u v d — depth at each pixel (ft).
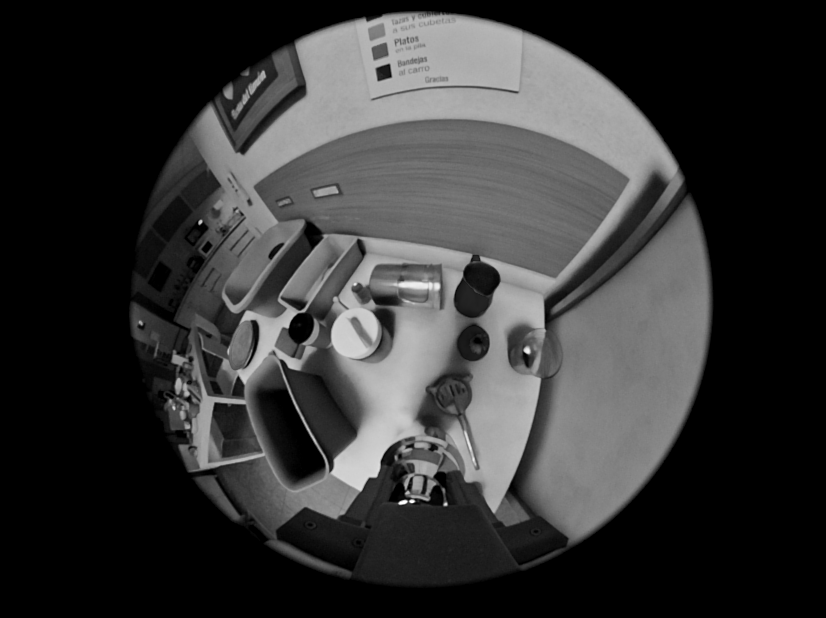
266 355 1.048
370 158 0.672
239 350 1.035
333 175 0.812
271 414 0.528
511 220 0.767
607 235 0.497
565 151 0.318
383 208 1.008
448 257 1.210
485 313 1.103
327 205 1.095
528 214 0.685
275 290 1.080
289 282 1.104
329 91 0.284
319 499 1.683
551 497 0.235
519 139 0.381
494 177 0.594
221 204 4.135
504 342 0.984
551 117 0.232
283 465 0.340
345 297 1.279
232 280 1.042
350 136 0.546
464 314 1.072
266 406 0.538
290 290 1.128
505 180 0.584
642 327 0.249
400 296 0.954
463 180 0.672
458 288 1.000
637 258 0.292
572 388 0.578
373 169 0.738
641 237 0.237
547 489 0.295
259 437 0.367
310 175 0.822
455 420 0.777
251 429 2.540
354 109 0.405
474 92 0.269
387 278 0.943
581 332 0.660
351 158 0.682
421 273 0.923
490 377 0.884
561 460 0.363
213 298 4.831
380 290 0.957
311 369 0.985
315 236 1.524
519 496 0.404
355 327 0.763
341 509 1.599
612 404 0.281
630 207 0.287
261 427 0.416
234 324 4.829
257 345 1.103
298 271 1.164
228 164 0.592
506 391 0.825
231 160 0.559
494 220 0.817
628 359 0.287
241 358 0.988
